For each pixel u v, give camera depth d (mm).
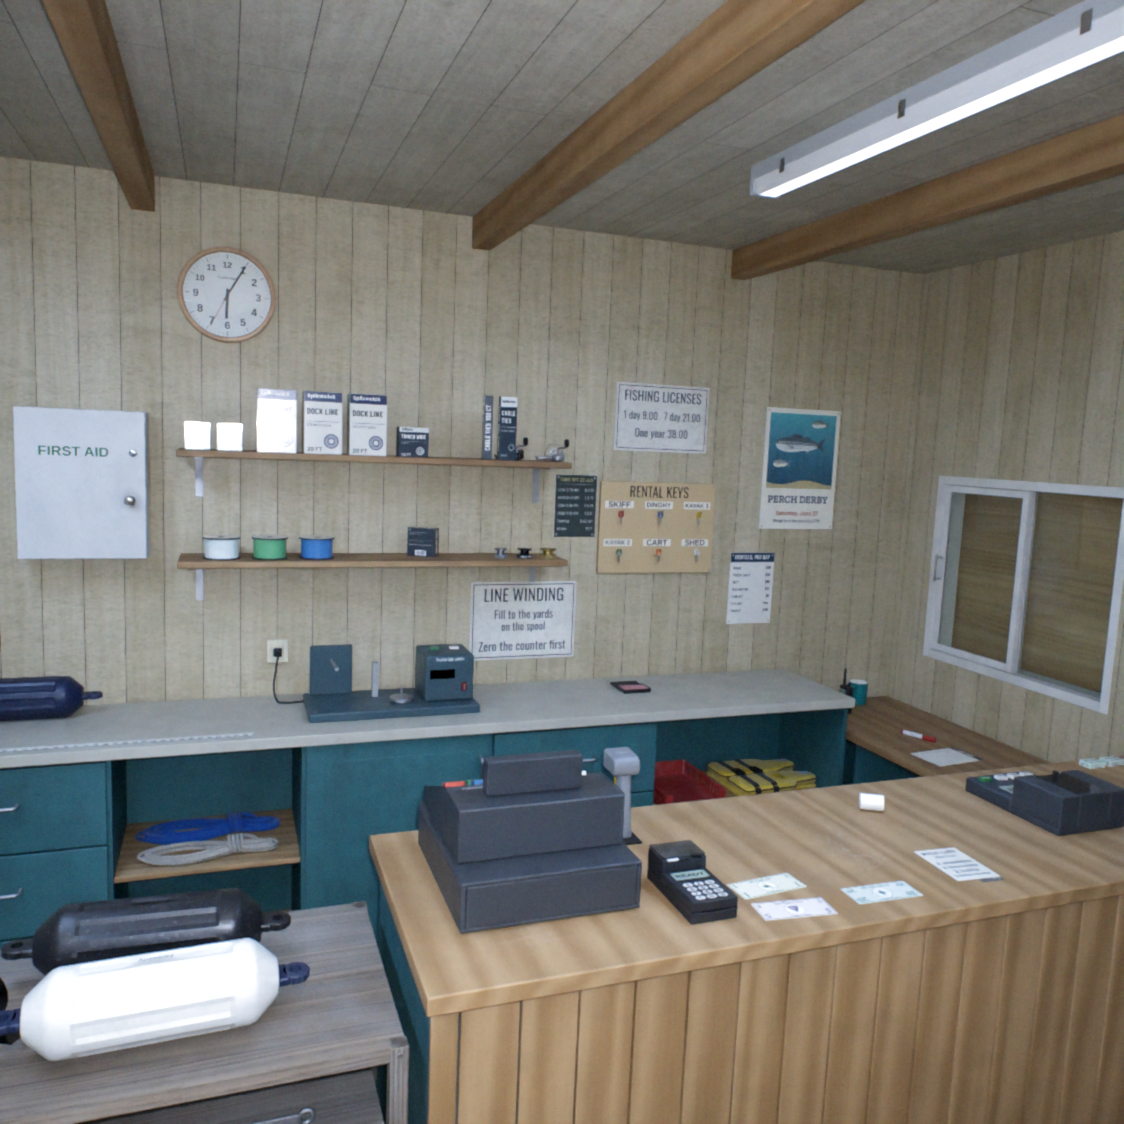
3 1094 1414
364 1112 1823
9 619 2952
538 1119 1667
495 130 2361
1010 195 2361
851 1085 1915
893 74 1910
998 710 3599
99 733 2774
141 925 1692
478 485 3424
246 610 3198
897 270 3920
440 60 1937
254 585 3196
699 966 1677
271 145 2565
